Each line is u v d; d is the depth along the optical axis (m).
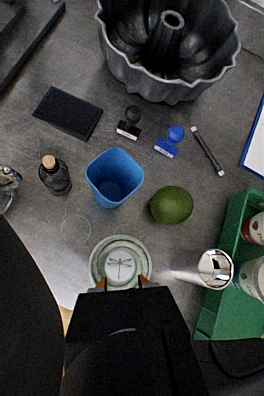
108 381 0.093
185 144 0.421
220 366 0.107
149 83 0.349
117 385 0.090
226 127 0.451
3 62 0.373
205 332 0.312
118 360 0.103
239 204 0.362
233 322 0.348
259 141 0.454
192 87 0.340
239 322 0.350
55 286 0.316
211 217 0.393
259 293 0.286
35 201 0.341
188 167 0.409
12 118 0.367
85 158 0.374
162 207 0.324
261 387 0.102
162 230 0.369
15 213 0.330
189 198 0.335
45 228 0.334
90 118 0.382
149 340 0.116
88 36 0.441
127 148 0.394
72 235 0.339
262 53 0.515
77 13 0.450
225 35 0.415
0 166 0.215
